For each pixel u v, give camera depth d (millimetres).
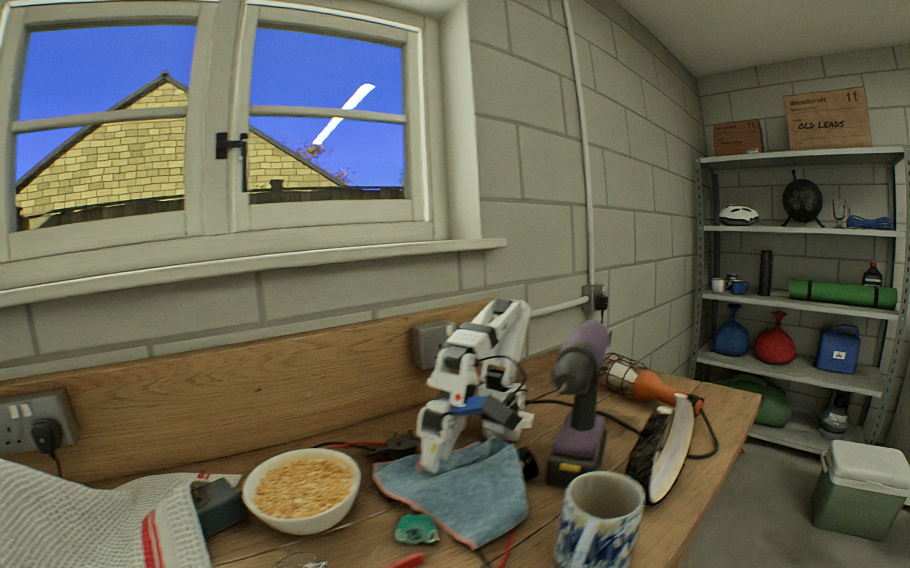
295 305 630
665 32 1426
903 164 956
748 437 1647
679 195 1657
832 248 1396
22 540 147
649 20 1343
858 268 1272
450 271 831
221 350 516
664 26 1370
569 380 357
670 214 1587
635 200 1340
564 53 1024
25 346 325
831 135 1081
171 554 266
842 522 774
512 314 543
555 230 1040
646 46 1415
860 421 1242
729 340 1768
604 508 339
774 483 1211
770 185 1672
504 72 875
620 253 1285
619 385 718
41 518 187
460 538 357
